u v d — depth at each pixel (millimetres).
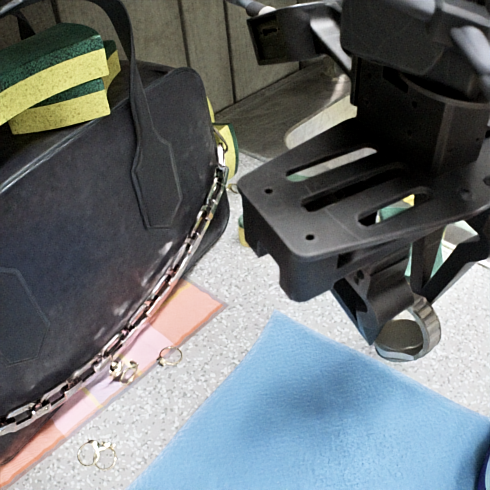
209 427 326
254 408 335
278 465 301
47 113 270
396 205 487
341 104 685
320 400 335
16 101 239
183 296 424
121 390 357
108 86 316
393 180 154
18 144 271
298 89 707
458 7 92
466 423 302
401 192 149
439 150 145
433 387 332
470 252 198
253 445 313
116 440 325
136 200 338
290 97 688
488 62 85
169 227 381
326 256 136
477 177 153
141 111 302
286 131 614
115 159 305
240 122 642
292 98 685
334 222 141
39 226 268
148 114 309
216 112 678
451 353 352
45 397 307
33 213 261
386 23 118
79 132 274
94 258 320
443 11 92
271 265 443
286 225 142
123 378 365
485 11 94
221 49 624
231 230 484
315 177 156
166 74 322
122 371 370
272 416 329
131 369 371
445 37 98
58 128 281
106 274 337
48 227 274
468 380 331
